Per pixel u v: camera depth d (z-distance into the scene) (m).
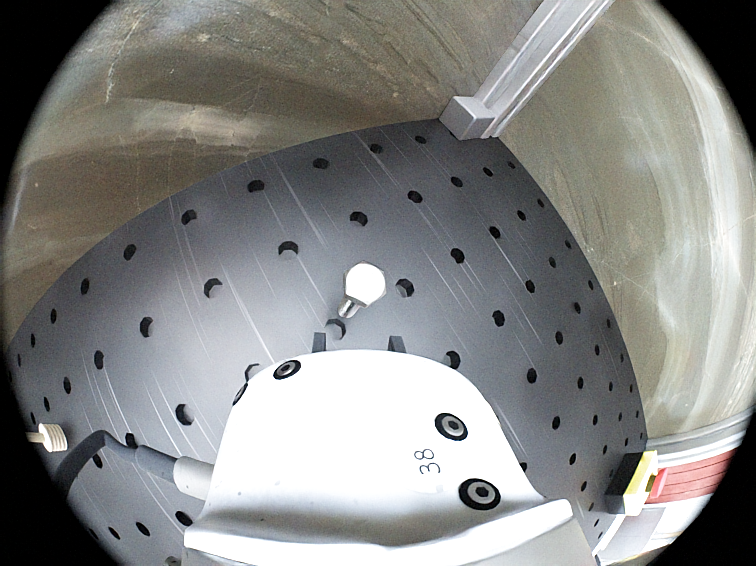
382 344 0.157
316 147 0.195
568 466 0.164
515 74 0.200
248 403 0.052
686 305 0.155
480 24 0.140
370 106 0.195
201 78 0.088
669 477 0.405
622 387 0.221
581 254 0.264
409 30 0.130
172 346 0.117
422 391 0.055
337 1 0.087
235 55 0.089
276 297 0.148
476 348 0.176
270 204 0.166
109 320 0.103
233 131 0.139
